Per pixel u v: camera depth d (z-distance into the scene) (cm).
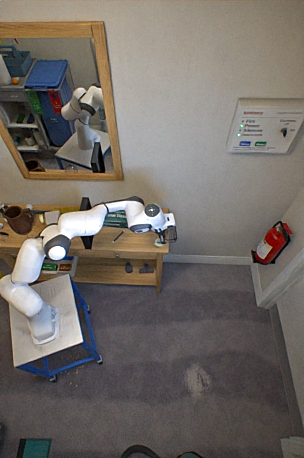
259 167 154.4
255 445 179.1
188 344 213.9
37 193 183.9
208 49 106.2
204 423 186.3
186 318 224.9
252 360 206.6
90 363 208.5
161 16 98.2
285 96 119.9
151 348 213.1
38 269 122.5
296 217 171.4
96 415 190.4
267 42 103.2
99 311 230.0
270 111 119.1
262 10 95.2
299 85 115.7
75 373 205.0
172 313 227.4
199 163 154.4
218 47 105.5
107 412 191.2
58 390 199.3
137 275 225.2
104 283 223.6
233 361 206.5
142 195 179.8
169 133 139.0
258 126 125.5
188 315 226.2
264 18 97.1
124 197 182.4
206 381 199.8
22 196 187.4
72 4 96.7
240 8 95.1
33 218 173.7
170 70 113.5
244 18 97.4
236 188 169.5
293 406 182.4
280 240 173.3
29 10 98.9
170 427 185.6
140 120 133.7
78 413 191.3
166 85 118.7
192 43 104.8
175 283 241.7
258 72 112.3
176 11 96.8
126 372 204.5
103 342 216.5
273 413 188.3
